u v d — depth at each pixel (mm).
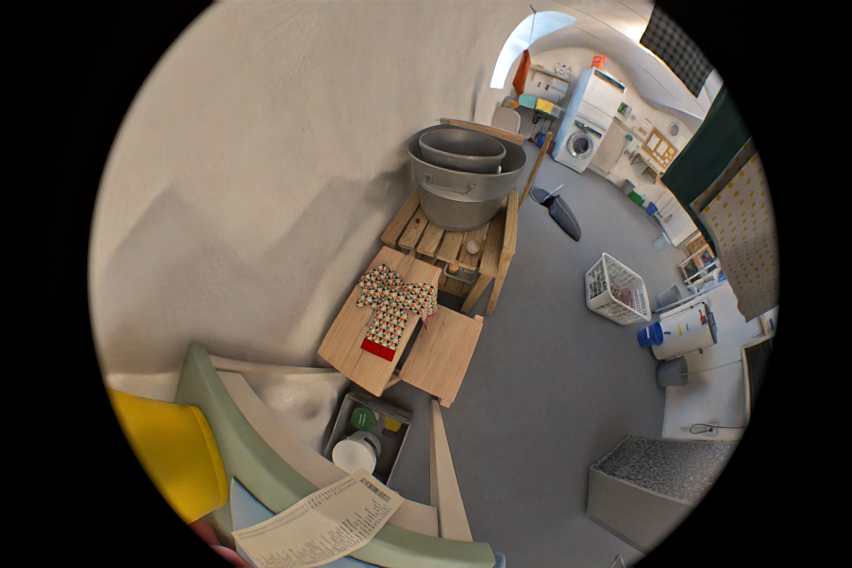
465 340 634
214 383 78
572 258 1134
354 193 401
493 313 921
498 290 660
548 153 2305
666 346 543
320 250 357
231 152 95
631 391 591
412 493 443
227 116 63
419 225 602
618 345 777
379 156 425
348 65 166
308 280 344
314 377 356
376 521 52
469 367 783
